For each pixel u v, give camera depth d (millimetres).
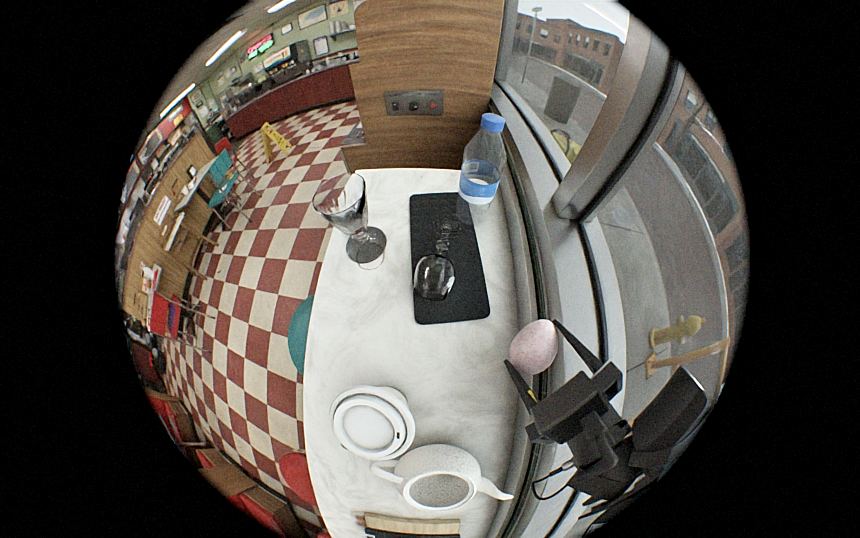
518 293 319
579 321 214
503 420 235
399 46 348
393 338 297
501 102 506
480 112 568
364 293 329
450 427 234
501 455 203
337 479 165
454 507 109
